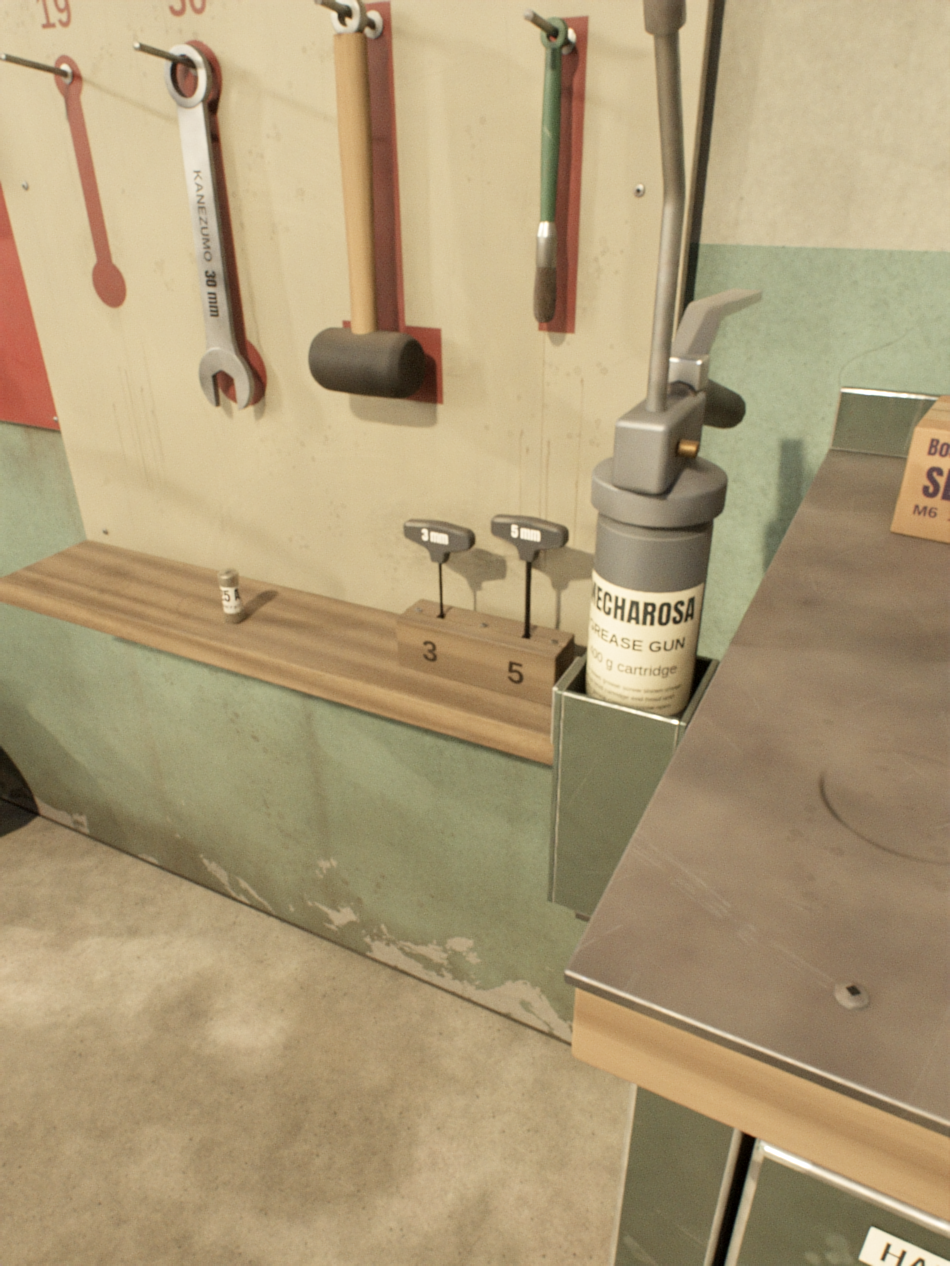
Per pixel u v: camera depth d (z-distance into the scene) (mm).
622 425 393
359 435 905
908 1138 238
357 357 781
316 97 767
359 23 682
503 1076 1205
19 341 1114
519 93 690
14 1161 1112
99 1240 1030
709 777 350
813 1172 263
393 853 1247
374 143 761
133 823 1548
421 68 716
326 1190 1076
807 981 264
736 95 658
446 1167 1099
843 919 285
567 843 527
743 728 379
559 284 741
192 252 901
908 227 645
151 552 1139
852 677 413
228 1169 1100
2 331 1120
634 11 630
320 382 816
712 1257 334
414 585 960
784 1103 254
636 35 636
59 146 920
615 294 724
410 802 1182
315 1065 1223
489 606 925
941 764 355
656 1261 351
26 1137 1139
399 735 1134
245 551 1058
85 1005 1314
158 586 1055
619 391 758
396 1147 1121
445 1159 1107
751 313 719
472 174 734
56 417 1144
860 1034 248
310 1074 1211
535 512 849
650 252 697
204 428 1001
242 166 831
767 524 790
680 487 410
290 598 1022
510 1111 1161
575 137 684
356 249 755
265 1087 1195
